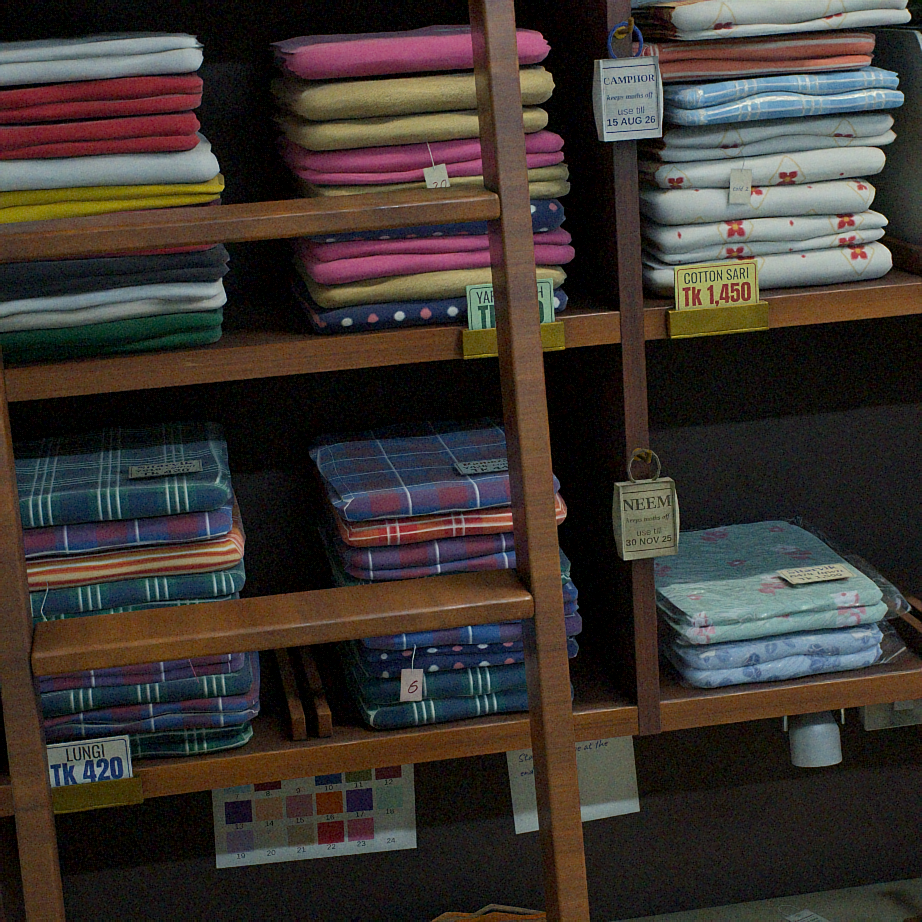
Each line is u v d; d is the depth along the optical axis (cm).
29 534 156.9
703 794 202.3
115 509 156.4
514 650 166.1
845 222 162.9
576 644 167.9
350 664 173.2
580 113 165.1
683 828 202.8
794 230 162.0
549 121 177.4
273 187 180.6
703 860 204.0
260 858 195.4
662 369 191.1
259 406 185.0
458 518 162.4
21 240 126.5
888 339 194.4
